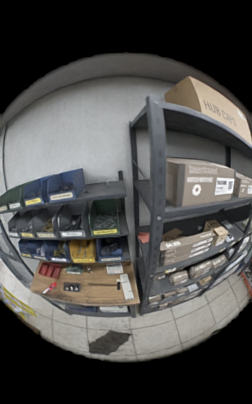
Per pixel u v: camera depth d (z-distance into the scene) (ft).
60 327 2.381
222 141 1.907
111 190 1.990
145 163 2.529
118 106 1.886
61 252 2.615
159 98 0.762
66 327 2.538
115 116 1.999
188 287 3.348
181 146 2.401
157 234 1.439
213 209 1.414
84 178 2.525
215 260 2.752
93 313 3.463
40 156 2.120
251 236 3.034
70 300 2.193
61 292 2.374
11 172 2.059
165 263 1.935
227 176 1.317
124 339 2.389
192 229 2.785
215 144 2.371
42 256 2.245
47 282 2.575
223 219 2.935
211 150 2.456
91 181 2.575
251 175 2.916
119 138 2.237
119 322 3.392
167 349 1.255
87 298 2.346
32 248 2.294
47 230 2.160
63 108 1.687
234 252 2.458
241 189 1.469
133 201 2.841
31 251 2.220
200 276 2.590
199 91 0.718
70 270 3.010
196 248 1.907
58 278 2.796
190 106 1.094
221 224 2.743
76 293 2.446
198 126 1.294
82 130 2.052
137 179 2.620
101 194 1.858
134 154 2.376
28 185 1.782
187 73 0.705
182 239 1.921
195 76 0.686
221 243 2.101
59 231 1.996
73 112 1.803
